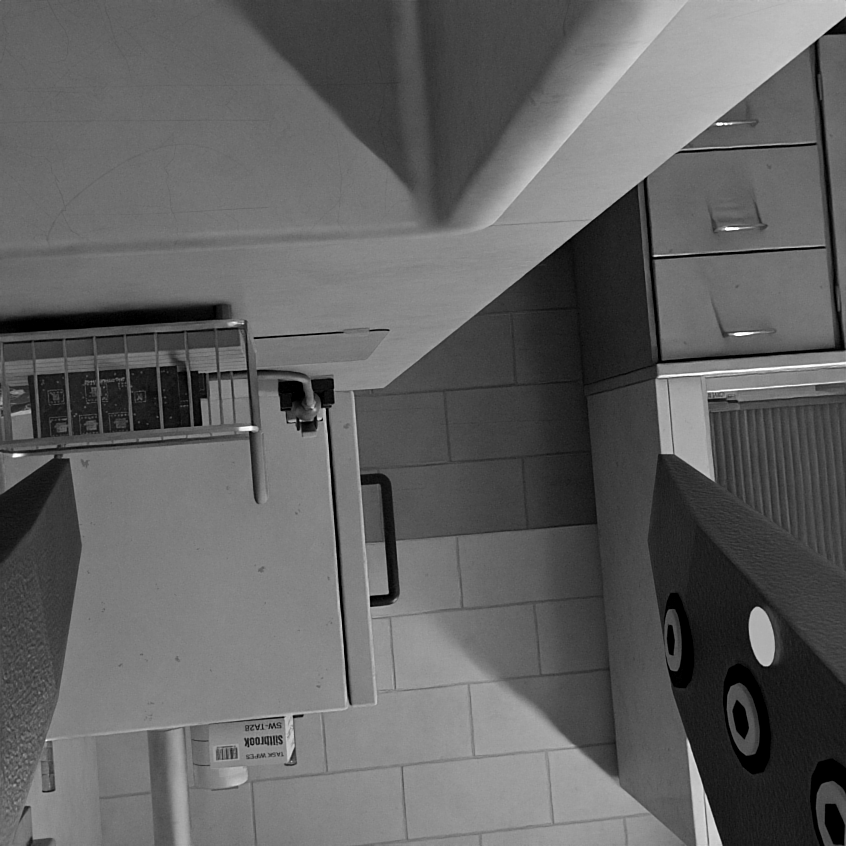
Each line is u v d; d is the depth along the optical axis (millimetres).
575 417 3781
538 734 3729
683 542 116
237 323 911
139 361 967
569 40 399
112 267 734
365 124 682
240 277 805
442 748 3696
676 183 3110
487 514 3739
